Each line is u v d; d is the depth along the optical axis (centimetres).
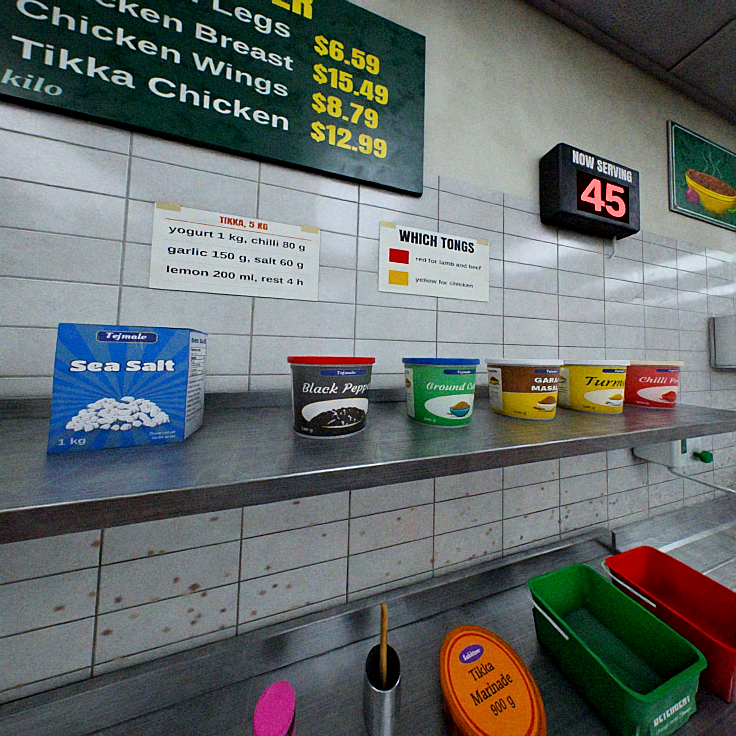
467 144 59.4
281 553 43.6
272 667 40.7
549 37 69.4
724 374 90.9
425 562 51.9
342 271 48.7
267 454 22.6
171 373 25.3
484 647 40.4
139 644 37.2
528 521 60.7
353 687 38.8
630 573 53.7
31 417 33.7
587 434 30.1
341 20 49.1
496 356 59.5
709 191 91.2
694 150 89.0
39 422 31.7
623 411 43.7
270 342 44.2
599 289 71.6
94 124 37.7
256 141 43.5
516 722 32.1
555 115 69.0
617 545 68.2
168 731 34.0
